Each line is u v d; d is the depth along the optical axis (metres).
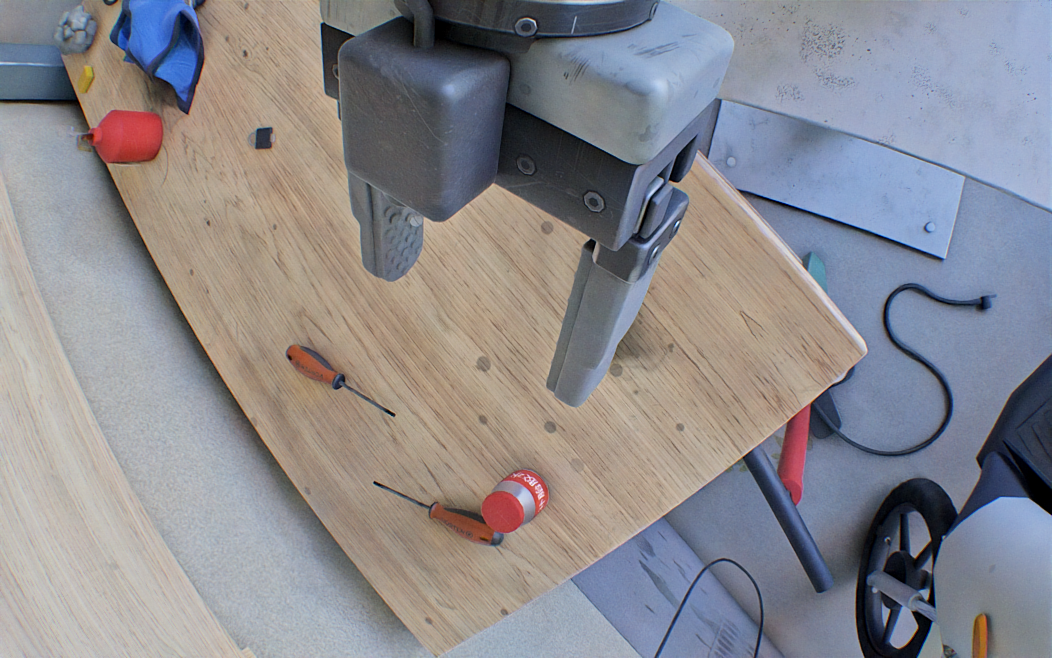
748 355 0.471
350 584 0.787
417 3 0.088
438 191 0.106
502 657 0.862
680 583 1.294
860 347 0.433
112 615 0.495
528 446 0.566
